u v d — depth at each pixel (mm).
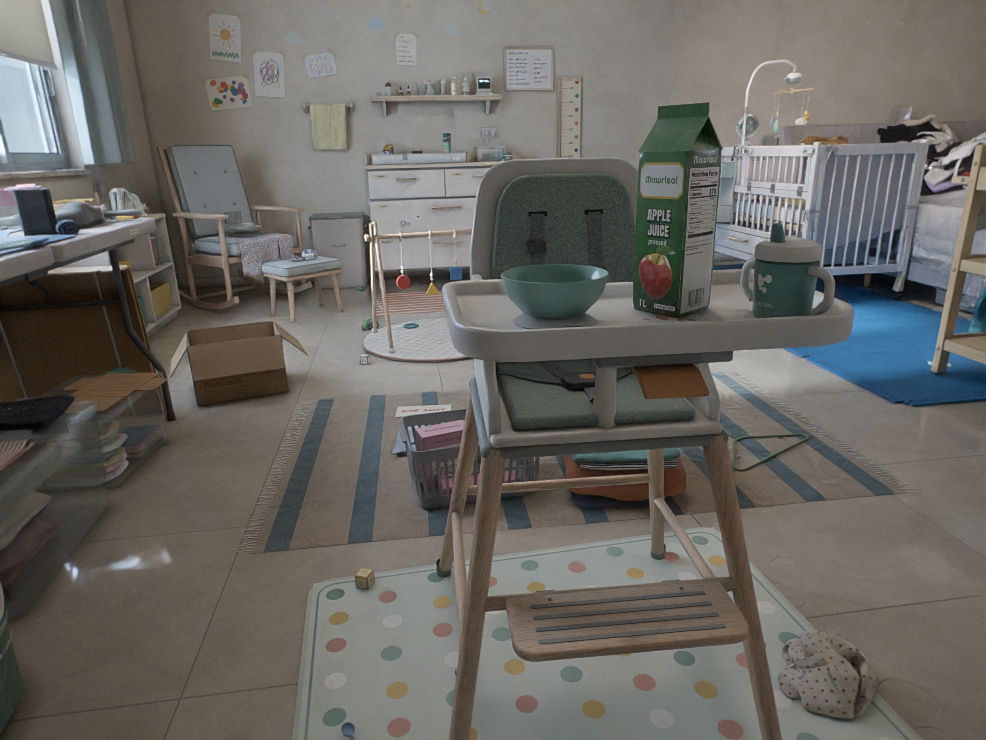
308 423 2445
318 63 4762
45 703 1214
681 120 733
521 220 1187
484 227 1203
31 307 2311
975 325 3258
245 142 4856
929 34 5348
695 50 5119
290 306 3939
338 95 4848
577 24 4935
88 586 1545
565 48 4976
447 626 1380
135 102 4545
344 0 4661
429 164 4599
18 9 3204
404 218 4648
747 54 5186
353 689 1224
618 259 1215
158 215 3920
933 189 3855
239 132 4829
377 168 4557
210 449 2256
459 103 4988
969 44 5422
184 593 1511
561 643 877
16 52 3160
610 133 5223
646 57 5082
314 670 1272
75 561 1643
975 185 2503
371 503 1871
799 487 1895
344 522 1778
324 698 1205
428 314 4066
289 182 4988
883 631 1337
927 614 1382
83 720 1175
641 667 1258
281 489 1967
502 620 1394
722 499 994
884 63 5368
